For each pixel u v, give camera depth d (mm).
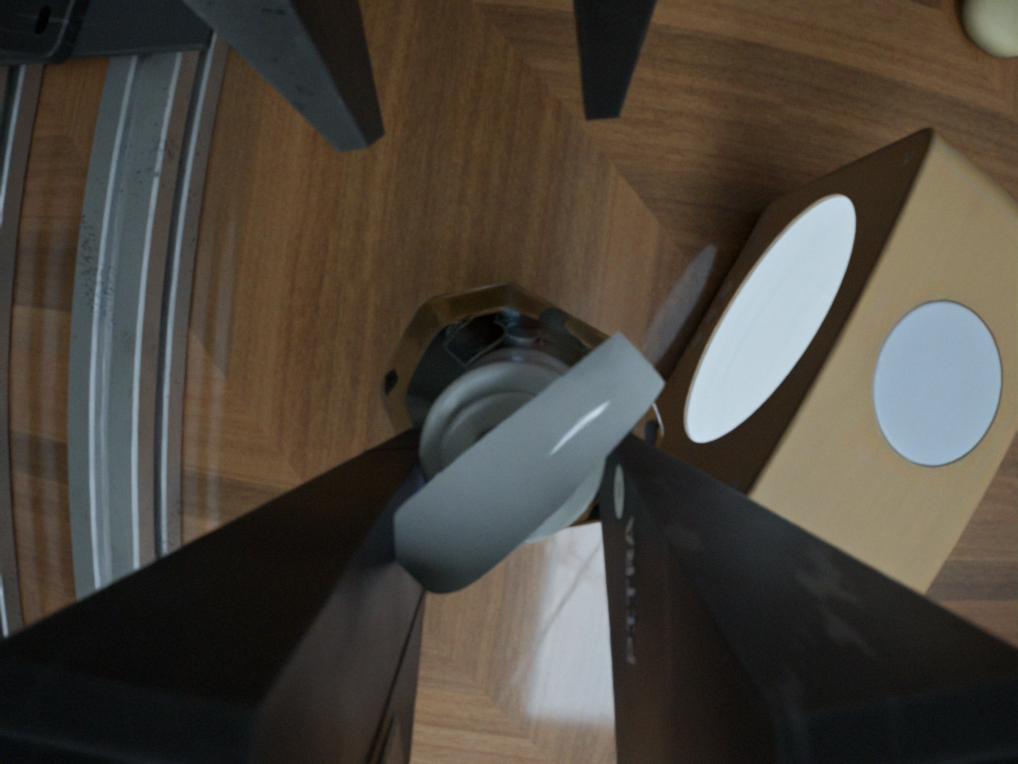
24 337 277
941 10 239
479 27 253
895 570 135
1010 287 126
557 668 279
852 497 133
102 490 247
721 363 232
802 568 57
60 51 210
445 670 282
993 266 126
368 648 65
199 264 269
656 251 259
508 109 256
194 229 263
